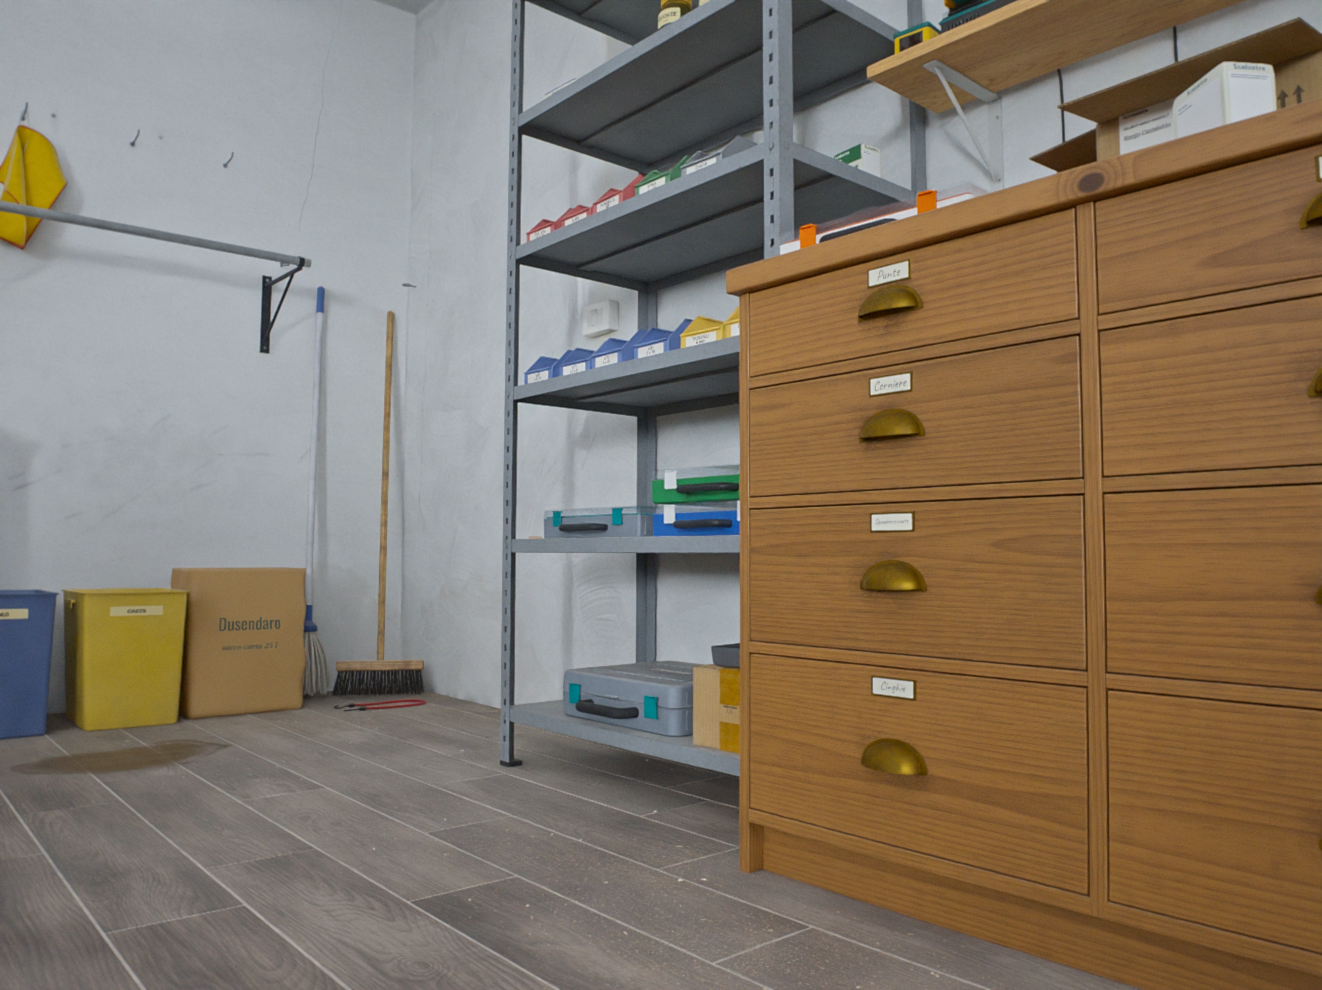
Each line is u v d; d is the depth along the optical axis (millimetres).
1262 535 952
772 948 1170
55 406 2841
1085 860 1070
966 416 1209
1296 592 927
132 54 3011
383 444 3403
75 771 2064
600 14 2419
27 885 1347
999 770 1154
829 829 1343
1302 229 935
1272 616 942
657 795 1926
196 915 1254
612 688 1959
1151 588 1031
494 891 1367
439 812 1786
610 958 1140
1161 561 1025
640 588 2479
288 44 3339
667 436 2479
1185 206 1020
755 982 1078
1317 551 915
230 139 3201
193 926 1216
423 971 1097
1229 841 960
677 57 1991
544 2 2358
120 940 1164
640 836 1643
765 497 1457
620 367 1934
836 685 1342
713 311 2373
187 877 1401
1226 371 984
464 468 3233
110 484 2929
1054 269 1129
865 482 1321
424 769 2143
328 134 3421
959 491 1212
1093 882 1062
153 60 3051
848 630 1331
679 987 1062
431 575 3374
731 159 1723
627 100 2184
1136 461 1049
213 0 3179
